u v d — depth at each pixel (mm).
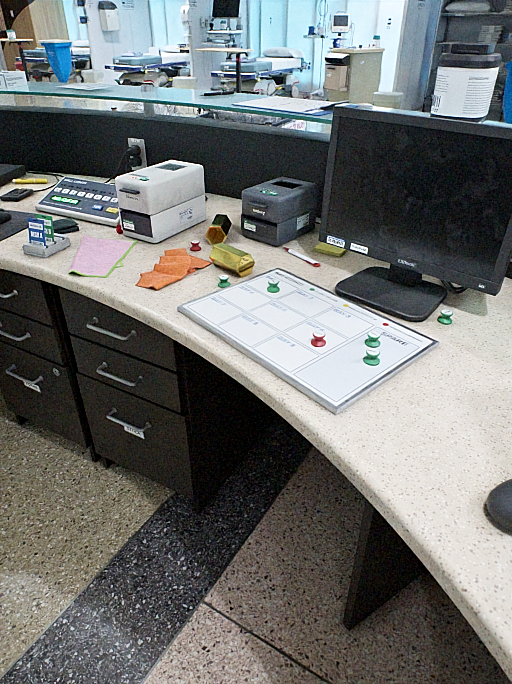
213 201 1688
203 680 1147
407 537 624
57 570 1372
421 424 768
